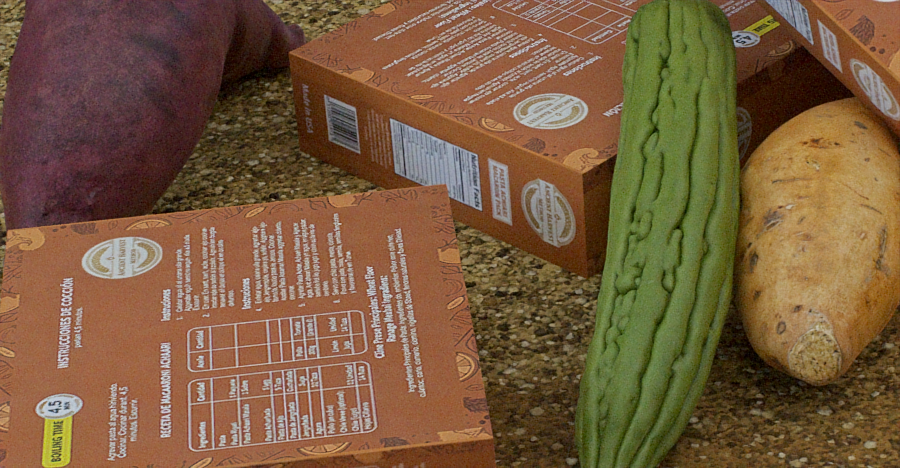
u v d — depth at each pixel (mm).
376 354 701
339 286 731
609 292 720
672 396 700
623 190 741
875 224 728
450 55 846
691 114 752
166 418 682
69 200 793
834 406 730
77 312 729
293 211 768
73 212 795
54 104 794
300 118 866
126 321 723
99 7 809
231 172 865
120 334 718
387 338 707
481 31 859
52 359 710
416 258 741
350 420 676
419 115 820
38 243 762
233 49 882
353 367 696
